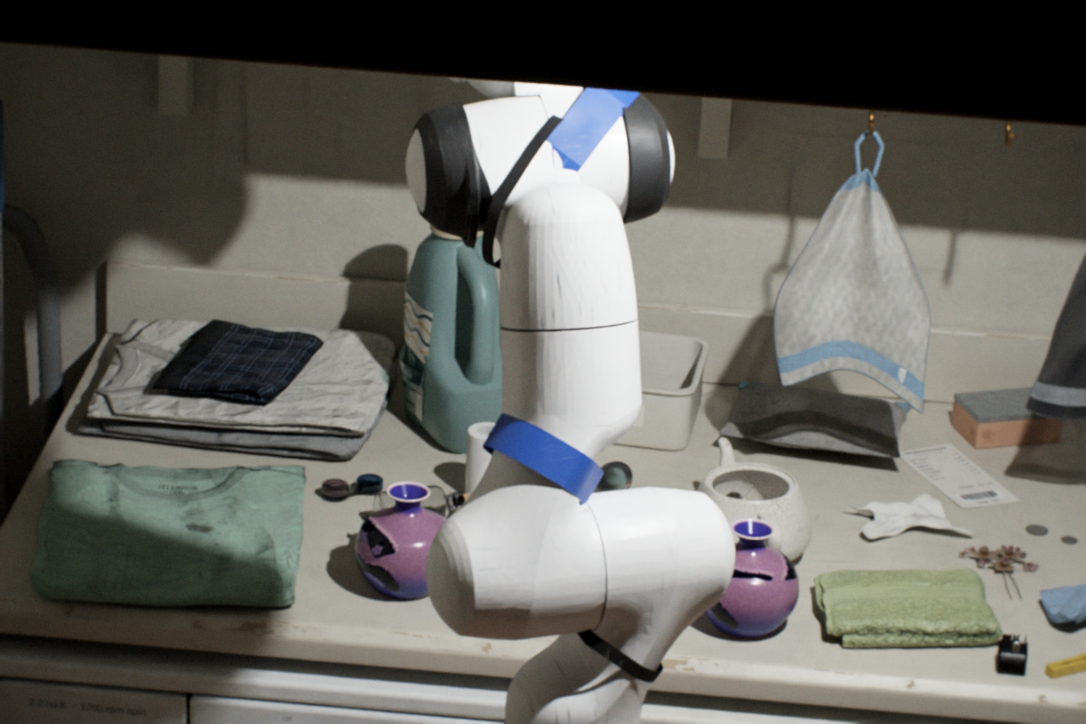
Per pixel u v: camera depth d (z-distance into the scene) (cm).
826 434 344.8
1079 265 323.7
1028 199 354.4
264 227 363.6
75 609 307.2
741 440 350.5
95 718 309.2
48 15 94.2
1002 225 355.9
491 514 247.3
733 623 305.3
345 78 355.7
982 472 346.1
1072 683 303.1
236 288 364.7
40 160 362.7
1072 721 301.9
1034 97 92.5
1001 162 353.0
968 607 310.2
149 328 361.0
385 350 357.0
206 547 316.5
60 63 357.9
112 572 308.7
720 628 307.5
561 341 246.1
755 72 93.0
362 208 361.6
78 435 342.5
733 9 92.9
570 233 245.9
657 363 358.8
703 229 359.1
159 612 306.9
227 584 307.6
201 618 306.5
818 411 347.3
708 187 357.1
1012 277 358.2
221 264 365.8
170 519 322.2
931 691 302.2
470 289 337.3
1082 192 353.6
